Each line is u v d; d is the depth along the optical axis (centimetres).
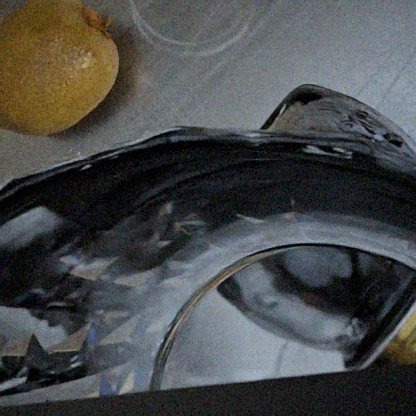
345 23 45.6
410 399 5.7
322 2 45.8
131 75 47.5
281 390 6.0
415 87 44.9
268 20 46.3
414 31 45.0
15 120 45.1
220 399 6.0
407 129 45.0
